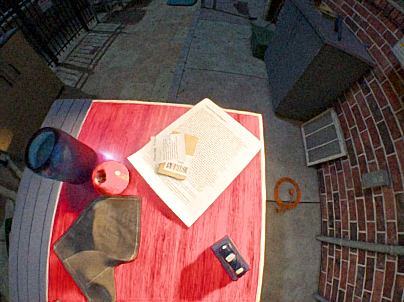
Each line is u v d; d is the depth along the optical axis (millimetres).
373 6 517
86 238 262
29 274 401
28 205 521
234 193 318
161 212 296
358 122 868
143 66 1662
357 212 801
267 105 1543
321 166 1261
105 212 280
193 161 337
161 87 1546
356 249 724
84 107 731
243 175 333
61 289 212
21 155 1052
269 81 1555
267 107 1533
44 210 526
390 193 576
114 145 341
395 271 397
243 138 365
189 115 380
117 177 258
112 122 363
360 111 848
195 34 1973
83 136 345
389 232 524
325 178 1191
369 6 550
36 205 528
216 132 365
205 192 315
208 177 327
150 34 1939
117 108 379
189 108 388
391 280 395
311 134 1332
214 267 264
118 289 233
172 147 343
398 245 440
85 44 1867
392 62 526
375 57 649
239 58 1807
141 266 255
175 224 290
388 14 424
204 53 1801
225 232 289
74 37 1978
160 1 2498
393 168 577
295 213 1164
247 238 286
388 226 542
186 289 245
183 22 2105
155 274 252
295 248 1060
